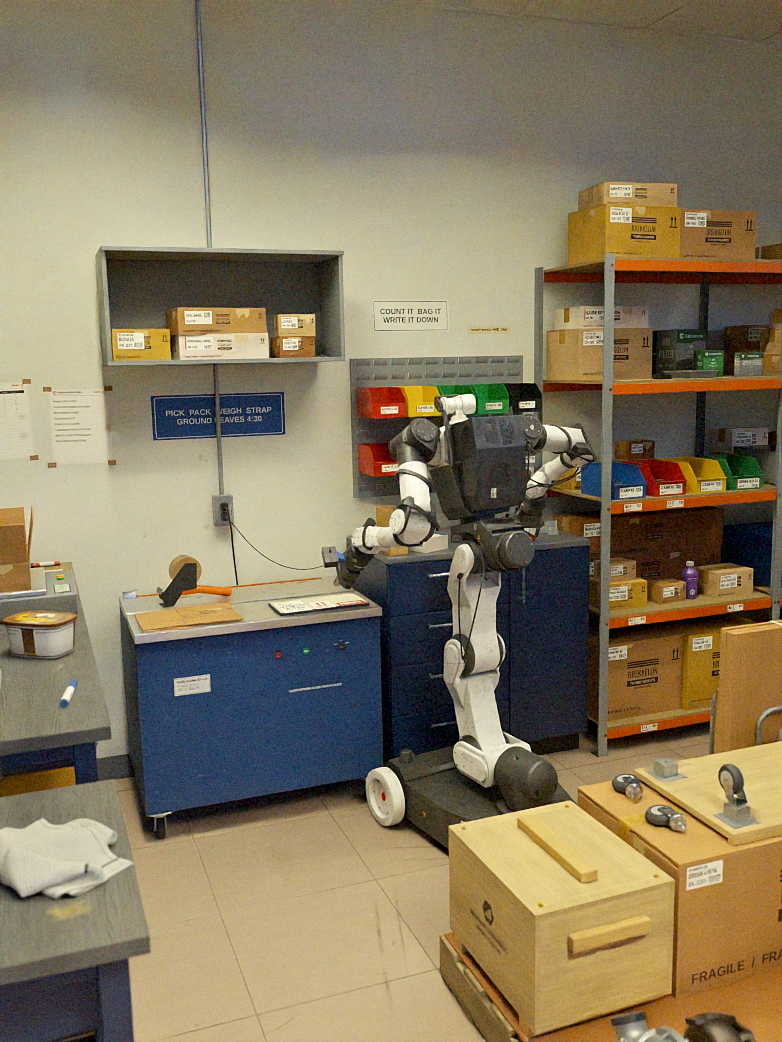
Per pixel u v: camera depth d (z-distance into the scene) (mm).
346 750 3493
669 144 4290
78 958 1366
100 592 3707
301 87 3698
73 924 1428
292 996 2493
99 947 1374
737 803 2323
